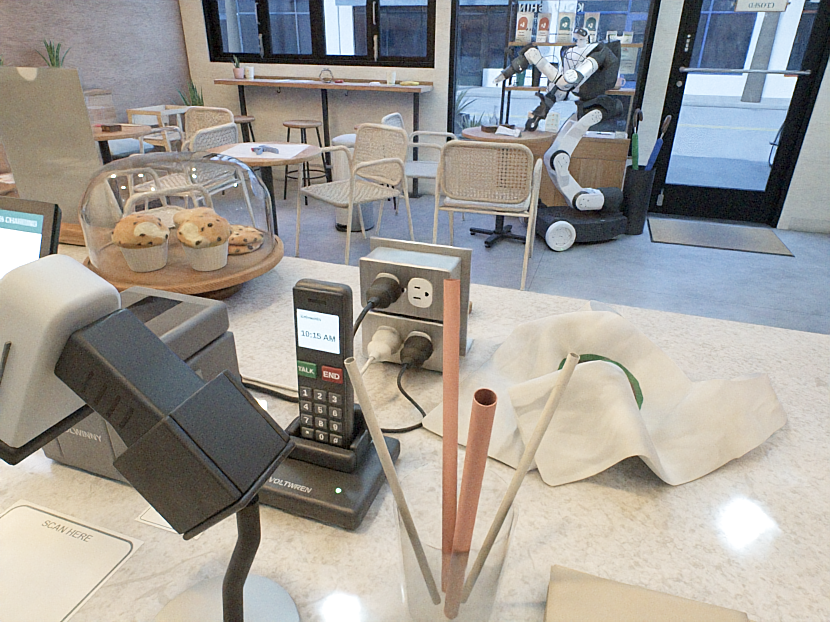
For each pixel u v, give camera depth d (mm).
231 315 771
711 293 3144
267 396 596
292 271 922
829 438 545
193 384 265
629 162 4451
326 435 465
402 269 597
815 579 399
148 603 376
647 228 4256
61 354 250
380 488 468
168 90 5205
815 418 574
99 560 406
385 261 601
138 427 252
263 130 5426
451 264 599
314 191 3385
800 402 600
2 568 398
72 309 244
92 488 471
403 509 327
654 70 4134
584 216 3926
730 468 504
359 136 3563
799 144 4042
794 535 435
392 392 606
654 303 3011
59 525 434
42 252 537
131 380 246
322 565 405
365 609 374
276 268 934
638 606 351
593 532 435
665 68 4106
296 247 3565
